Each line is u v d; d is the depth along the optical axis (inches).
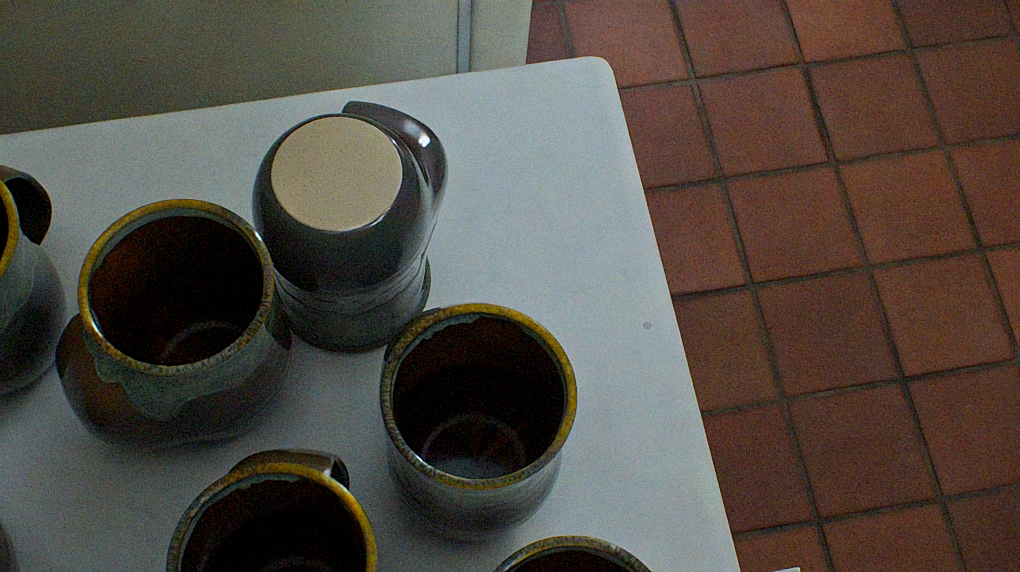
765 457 64.85
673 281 68.19
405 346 24.92
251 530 26.73
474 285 30.92
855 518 63.97
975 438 65.80
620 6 74.45
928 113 72.85
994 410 66.42
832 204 70.37
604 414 29.89
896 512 64.16
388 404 24.45
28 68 43.29
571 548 23.79
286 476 24.04
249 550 27.43
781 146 71.56
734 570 28.80
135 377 25.13
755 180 70.68
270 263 25.40
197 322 29.83
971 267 69.39
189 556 23.84
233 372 25.77
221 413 26.99
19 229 25.50
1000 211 70.75
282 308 30.11
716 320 67.48
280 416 29.48
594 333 30.62
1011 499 64.70
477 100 32.82
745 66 73.37
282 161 26.22
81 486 28.65
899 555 63.36
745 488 64.21
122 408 25.67
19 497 28.49
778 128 71.97
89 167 31.56
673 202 69.92
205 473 28.90
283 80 46.60
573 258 31.32
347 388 29.80
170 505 28.59
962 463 65.27
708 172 70.72
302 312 29.07
